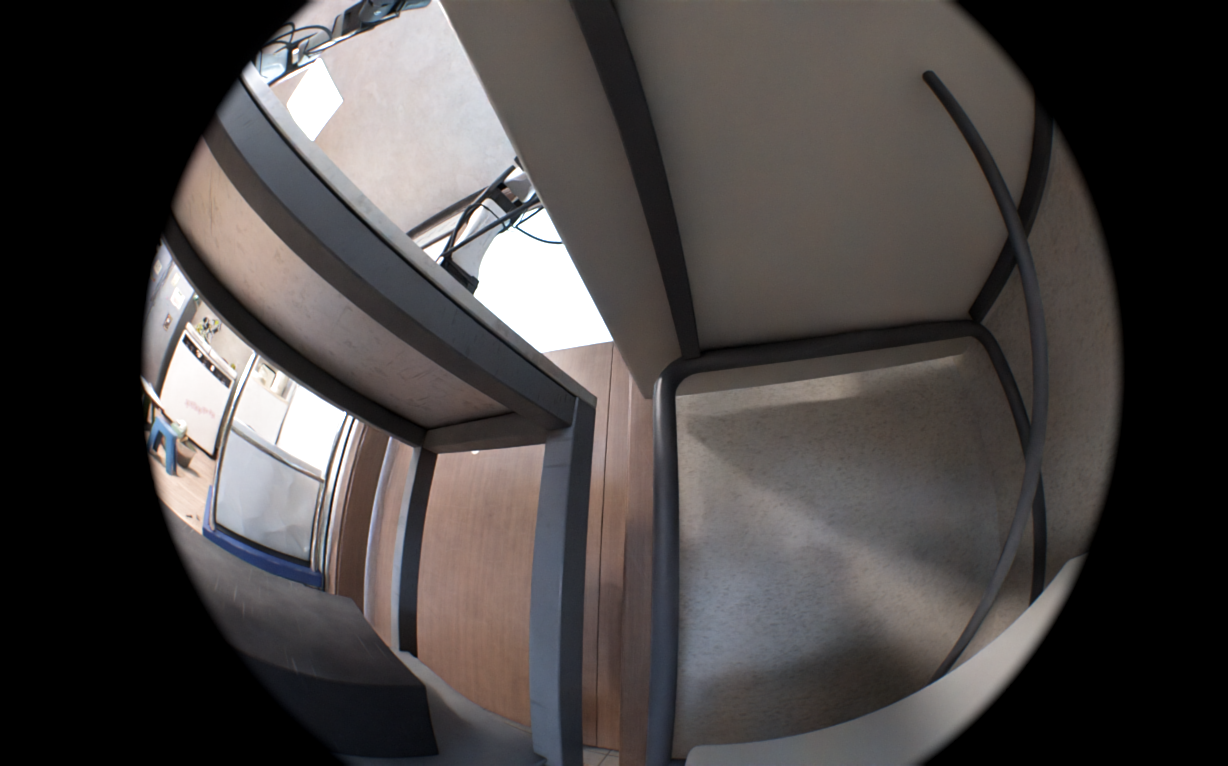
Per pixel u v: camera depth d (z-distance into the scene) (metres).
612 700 0.312
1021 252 0.052
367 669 0.082
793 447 0.396
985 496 0.221
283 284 0.150
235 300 0.138
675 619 0.201
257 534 0.261
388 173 1.268
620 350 0.352
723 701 0.218
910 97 0.081
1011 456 0.186
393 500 0.662
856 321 0.286
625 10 0.080
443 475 0.665
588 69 0.114
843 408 0.400
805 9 0.059
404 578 0.310
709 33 0.090
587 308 0.862
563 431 0.300
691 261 0.241
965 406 0.311
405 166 1.265
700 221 0.208
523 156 0.163
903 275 0.220
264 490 0.347
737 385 0.413
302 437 0.866
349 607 0.171
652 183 0.164
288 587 0.109
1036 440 0.050
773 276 0.247
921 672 0.116
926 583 0.209
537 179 0.179
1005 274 0.147
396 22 0.402
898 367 0.398
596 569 0.470
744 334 0.319
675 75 0.117
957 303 0.231
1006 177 0.075
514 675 0.360
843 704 0.150
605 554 0.483
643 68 0.114
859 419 0.382
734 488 0.391
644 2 0.075
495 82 0.114
